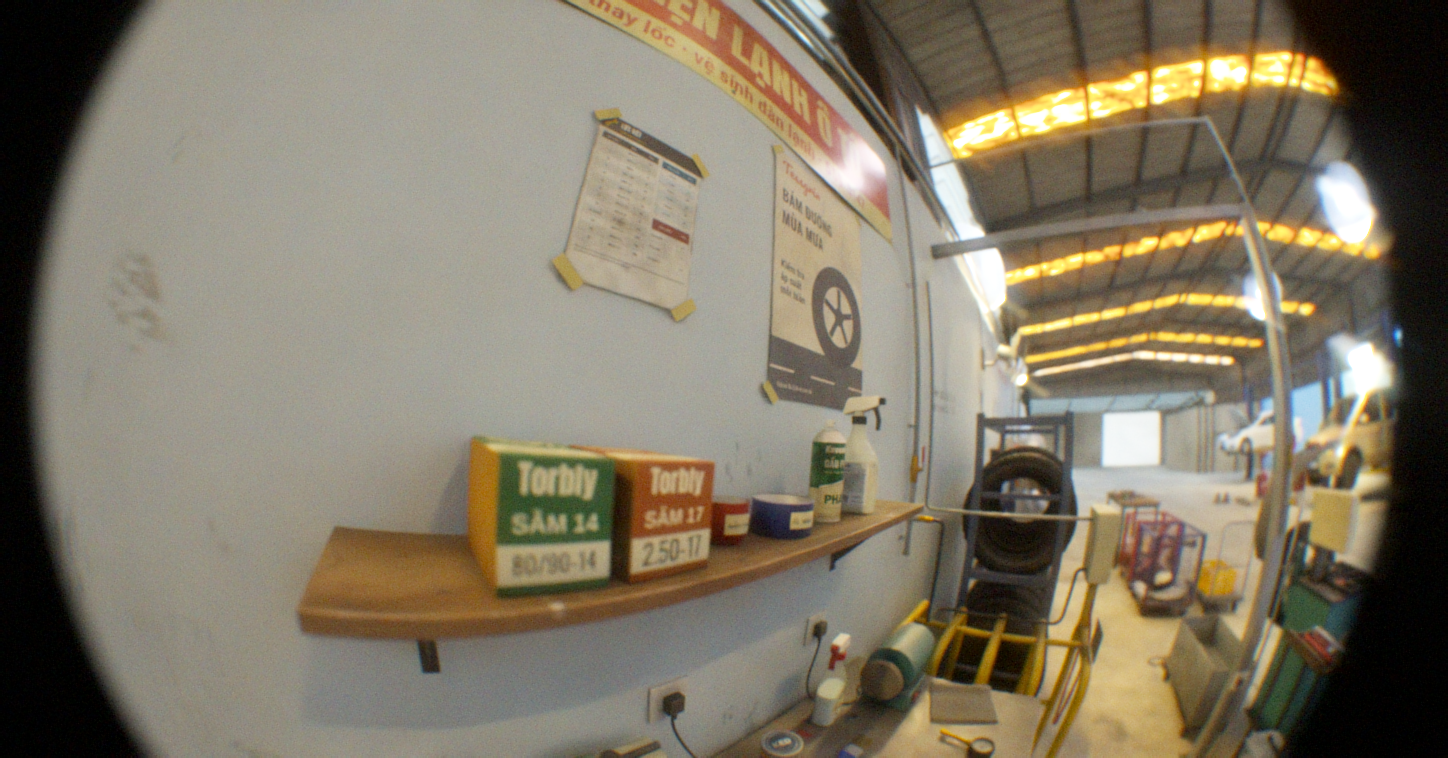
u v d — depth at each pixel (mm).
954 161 1647
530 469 276
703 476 400
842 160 1087
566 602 267
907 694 691
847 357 982
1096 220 1119
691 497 386
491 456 276
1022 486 3783
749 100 778
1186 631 735
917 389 1319
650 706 505
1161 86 1870
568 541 291
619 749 410
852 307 1024
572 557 292
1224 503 3296
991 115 3899
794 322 819
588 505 307
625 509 343
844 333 978
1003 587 1655
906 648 737
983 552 1398
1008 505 3998
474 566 292
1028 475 1333
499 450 265
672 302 595
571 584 288
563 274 470
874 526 636
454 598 223
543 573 273
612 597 292
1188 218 732
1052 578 1082
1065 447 1170
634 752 314
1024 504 2605
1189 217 727
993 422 1437
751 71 796
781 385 774
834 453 681
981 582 1984
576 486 301
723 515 487
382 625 161
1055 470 1238
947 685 737
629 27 544
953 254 1716
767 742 558
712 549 469
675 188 610
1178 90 1701
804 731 653
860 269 1082
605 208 519
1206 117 485
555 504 287
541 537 276
